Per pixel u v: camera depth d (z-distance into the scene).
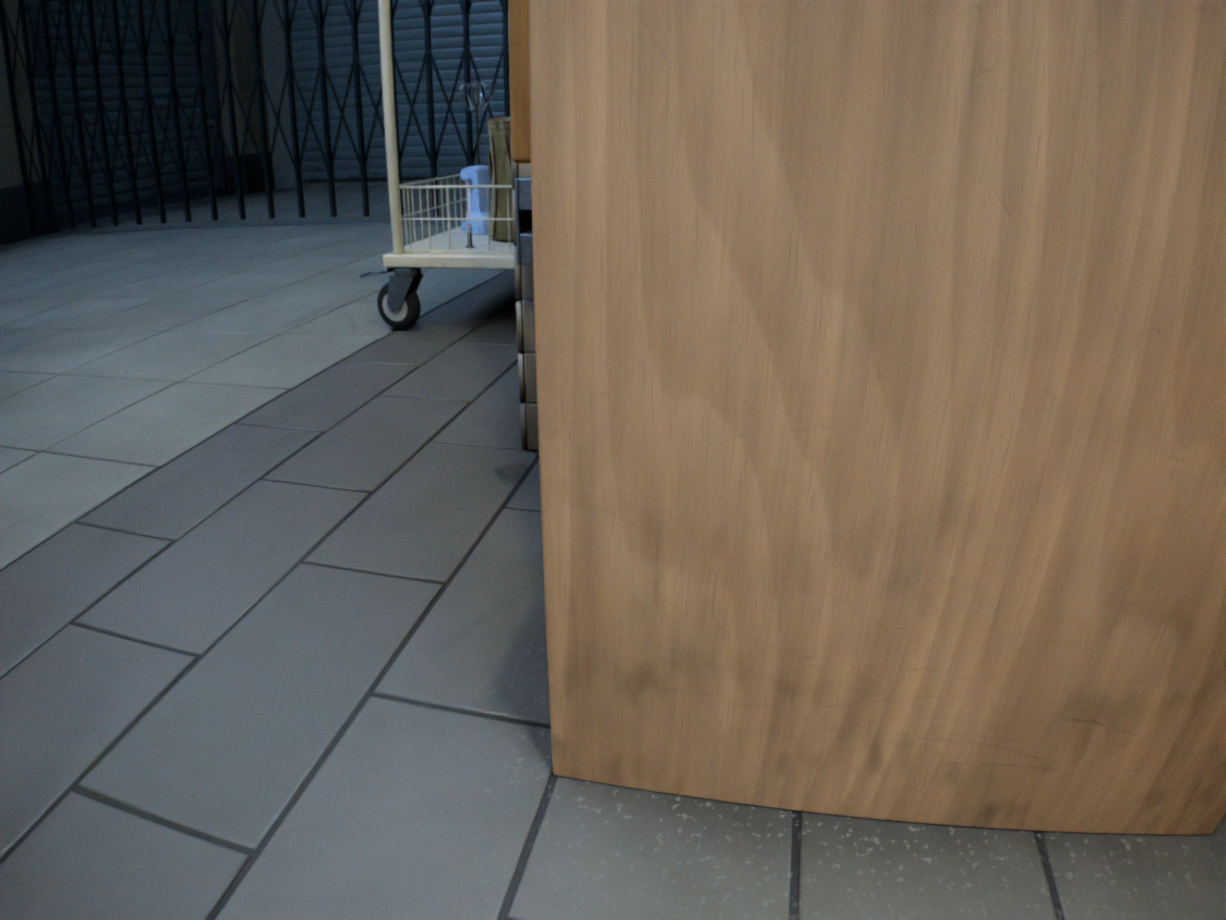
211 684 0.537
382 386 1.174
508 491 0.844
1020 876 0.389
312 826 0.425
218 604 0.634
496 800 0.452
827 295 0.317
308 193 5.082
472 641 0.599
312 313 1.641
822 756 0.421
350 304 1.715
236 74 5.062
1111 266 0.285
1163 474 0.315
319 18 2.874
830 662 0.393
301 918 0.367
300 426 1.019
